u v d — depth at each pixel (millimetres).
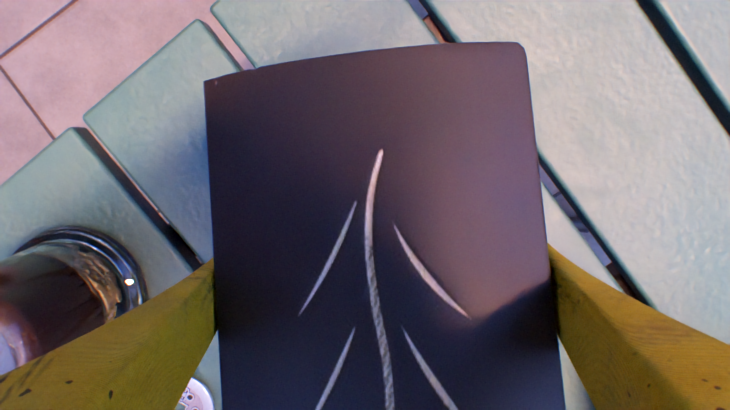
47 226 270
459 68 109
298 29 253
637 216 263
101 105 261
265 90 113
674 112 255
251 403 110
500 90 109
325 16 252
